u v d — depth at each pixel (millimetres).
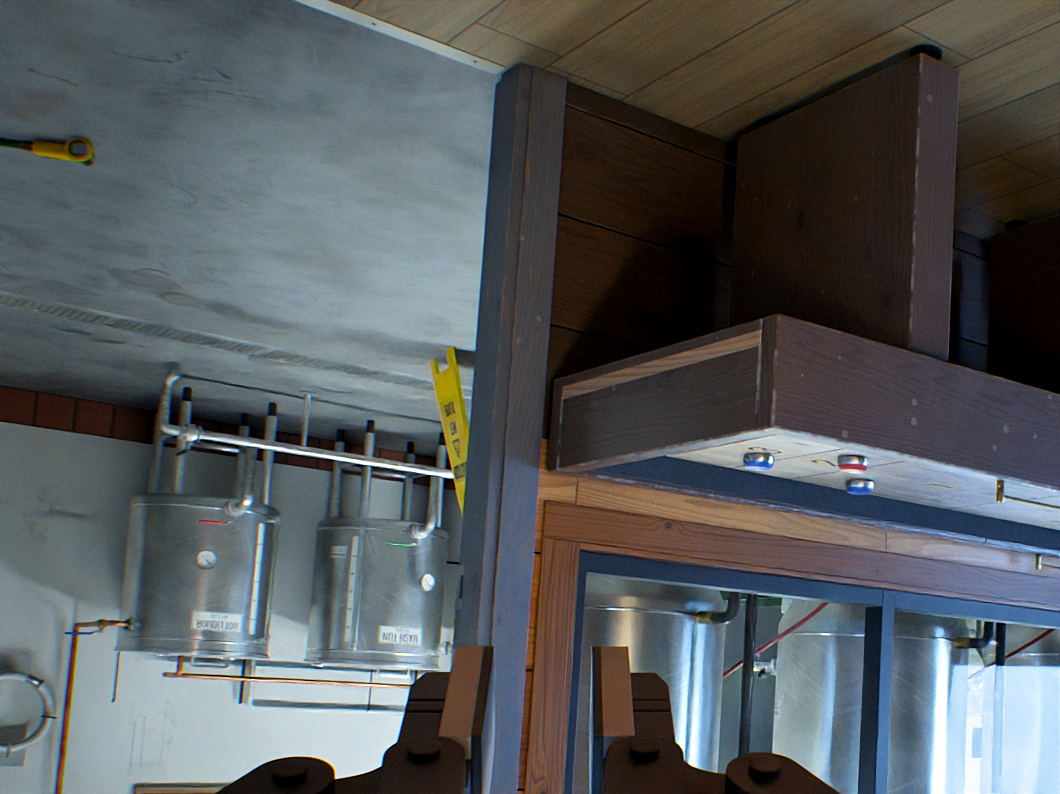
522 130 2629
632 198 2790
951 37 2464
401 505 6938
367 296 4246
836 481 2821
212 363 5227
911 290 2410
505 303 2585
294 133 3025
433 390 5494
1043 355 3199
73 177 3352
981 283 3474
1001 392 2443
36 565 5852
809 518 3053
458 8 2442
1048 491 2553
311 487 6643
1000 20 2396
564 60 2621
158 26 2560
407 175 3240
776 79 2660
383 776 202
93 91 2856
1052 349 3181
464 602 2564
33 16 2544
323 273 4032
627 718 227
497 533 2547
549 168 2657
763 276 2741
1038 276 3238
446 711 224
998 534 3367
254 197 3432
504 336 2579
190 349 5024
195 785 6222
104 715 5992
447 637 7062
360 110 2889
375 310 4398
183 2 2465
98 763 5966
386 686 6736
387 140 3040
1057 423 2541
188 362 5228
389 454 6906
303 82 2768
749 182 2812
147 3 2475
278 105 2883
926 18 2401
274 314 4500
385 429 6379
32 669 5820
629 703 232
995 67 2570
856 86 2585
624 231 2773
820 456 2554
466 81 2730
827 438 2166
